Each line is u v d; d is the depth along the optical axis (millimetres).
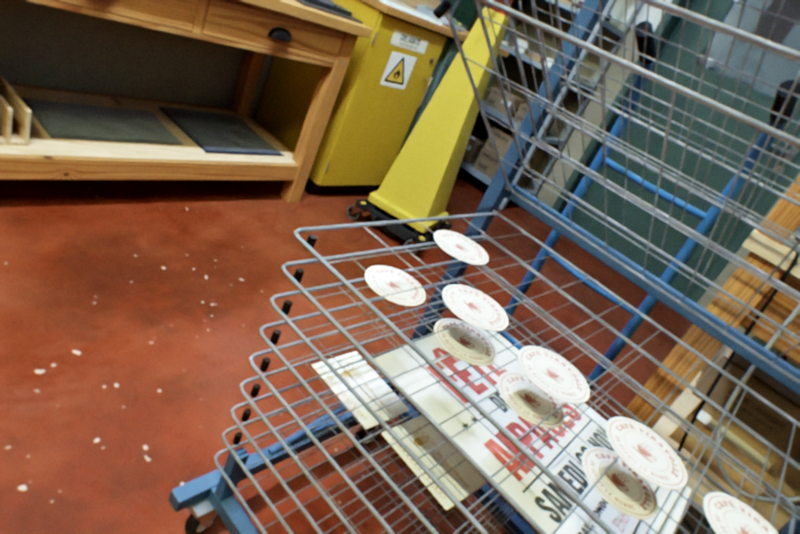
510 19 762
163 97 2395
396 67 2414
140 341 1395
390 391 946
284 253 2041
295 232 703
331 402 1483
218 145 2158
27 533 932
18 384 1159
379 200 2464
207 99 2549
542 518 682
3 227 1552
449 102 2286
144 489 1075
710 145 3306
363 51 2265
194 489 966
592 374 1323
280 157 2333
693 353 906
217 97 2579
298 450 1148
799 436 1249
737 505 577
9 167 1546
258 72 2529
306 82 2502
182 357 1406
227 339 1529
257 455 1078
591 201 3807
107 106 2078
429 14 2581
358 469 1326
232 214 2133
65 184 1854
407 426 889
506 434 530
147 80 2303
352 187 2773
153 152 1906
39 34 1943
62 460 1060
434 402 791
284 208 2355
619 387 2190
